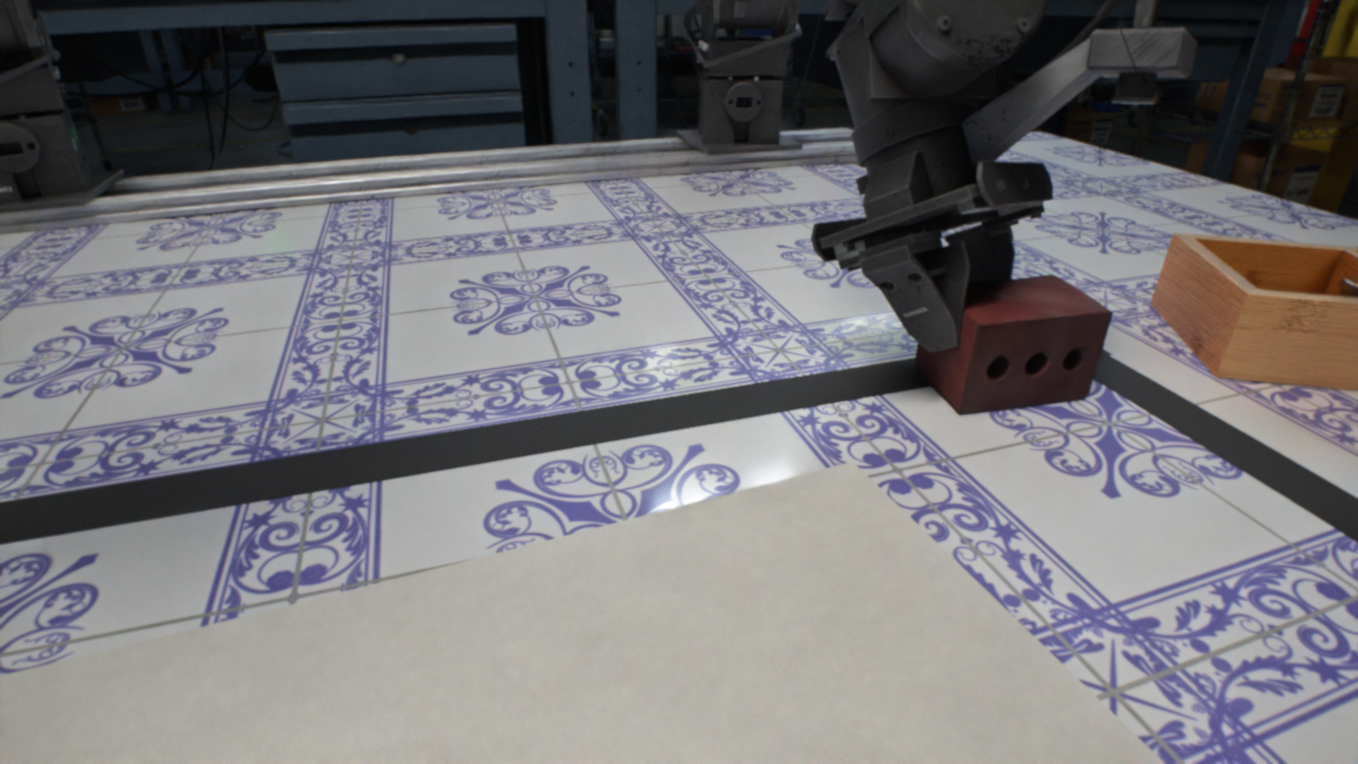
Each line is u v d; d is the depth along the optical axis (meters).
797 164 0.823
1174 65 0.287
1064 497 0.308
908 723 0.214
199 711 0.214
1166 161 4.075
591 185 0.746
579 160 0.757
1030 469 0.325
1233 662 0.232
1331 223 0.665
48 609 0.248
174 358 0.413
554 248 0.578
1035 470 0.325
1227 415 0.366
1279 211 0.697
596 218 0.647
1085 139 3.433
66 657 0.230
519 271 0.534
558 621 0.247
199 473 0.318
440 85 1.322
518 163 0.742
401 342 0.432
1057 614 0.251
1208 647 0.238
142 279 0.520
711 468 0.325
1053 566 0.272
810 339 0.439
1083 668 0.231
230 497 0.304
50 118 0.598
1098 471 0.324
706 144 0.797
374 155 1.342
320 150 1.309
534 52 1.924
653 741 0.209
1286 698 0.220
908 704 0.220
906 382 0.393
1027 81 0.328
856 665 0.232
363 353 0.419
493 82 1.348
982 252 0.405
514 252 0.569
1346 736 0.208
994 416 0.364
